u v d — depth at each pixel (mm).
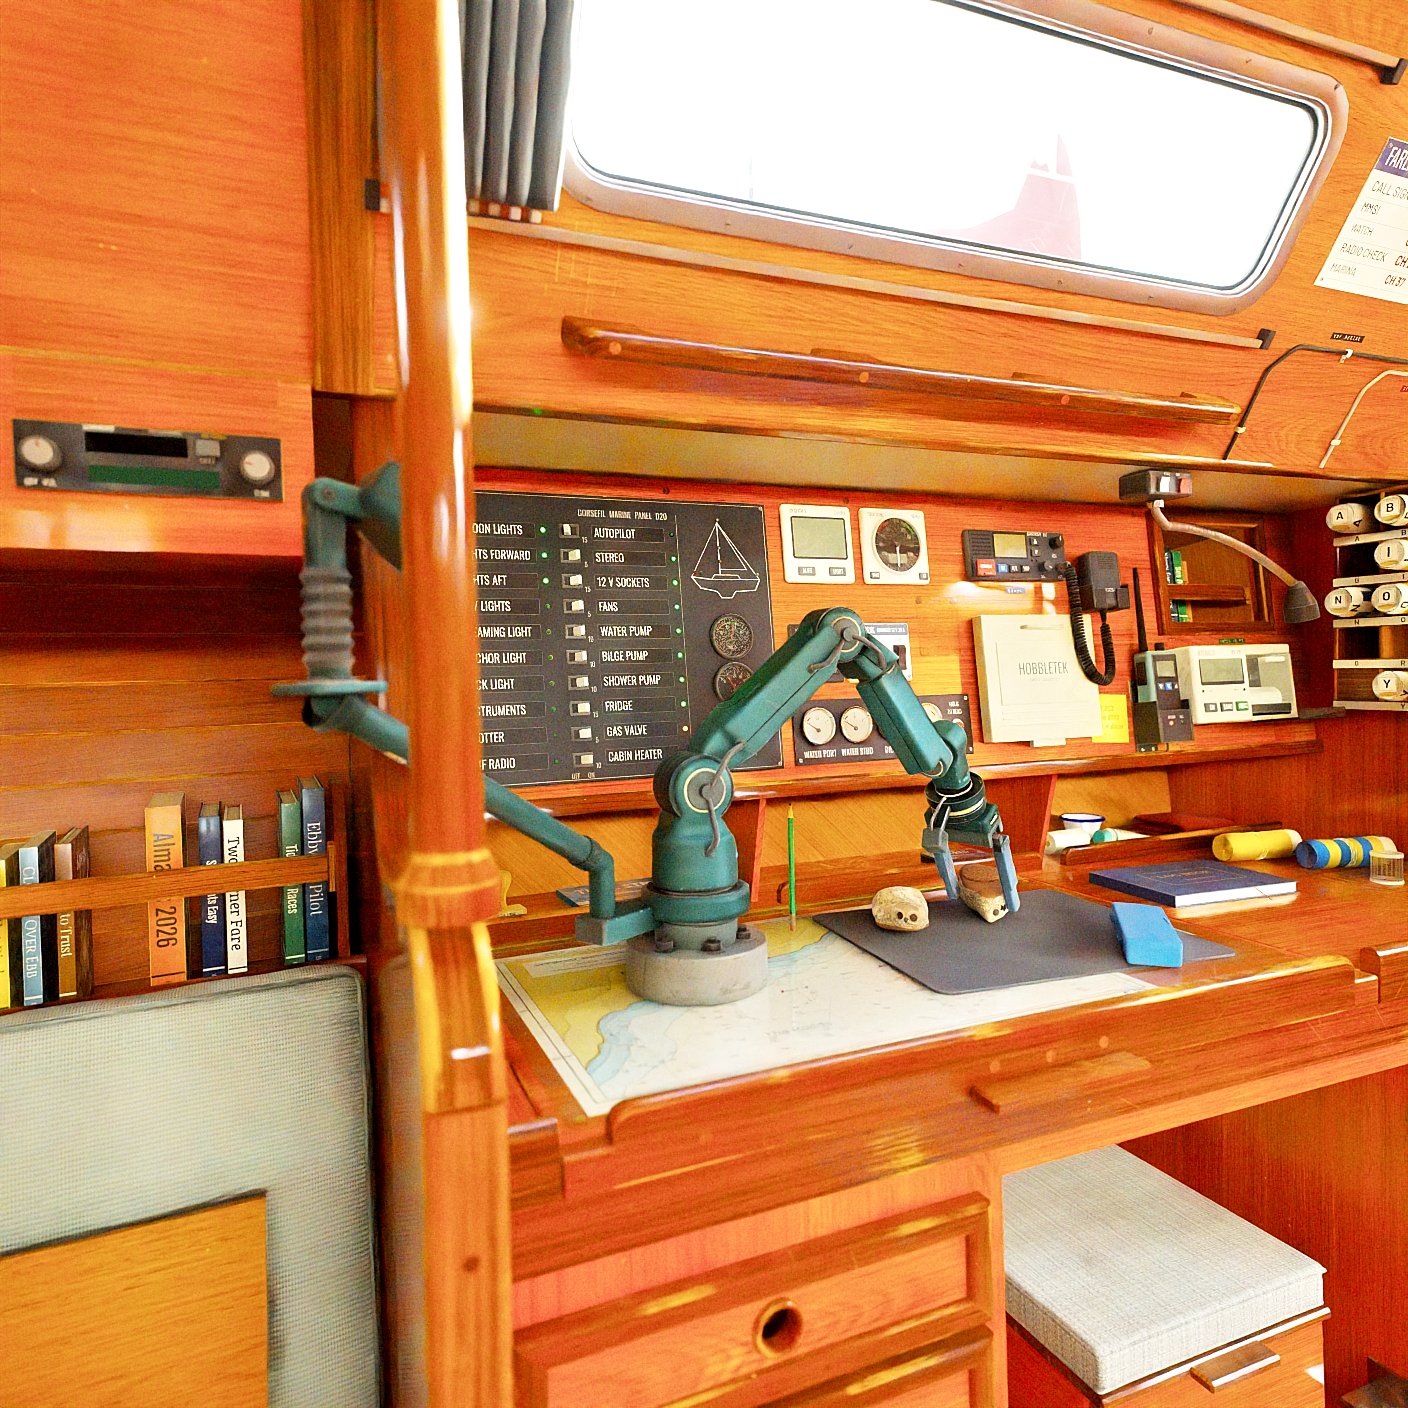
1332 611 1471
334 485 655
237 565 865
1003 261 973
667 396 928
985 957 1041
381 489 653
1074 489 1391
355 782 1217
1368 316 1196
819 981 990
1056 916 1201
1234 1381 971
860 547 1323
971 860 1440
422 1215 512
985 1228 790
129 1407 806
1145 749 1487
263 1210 870
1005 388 996
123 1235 829
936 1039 771
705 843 943
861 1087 740
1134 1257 1084
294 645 1306
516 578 1124
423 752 517
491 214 782
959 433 1073
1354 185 1082
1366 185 1086
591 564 1162
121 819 1197
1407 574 1409
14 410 722
